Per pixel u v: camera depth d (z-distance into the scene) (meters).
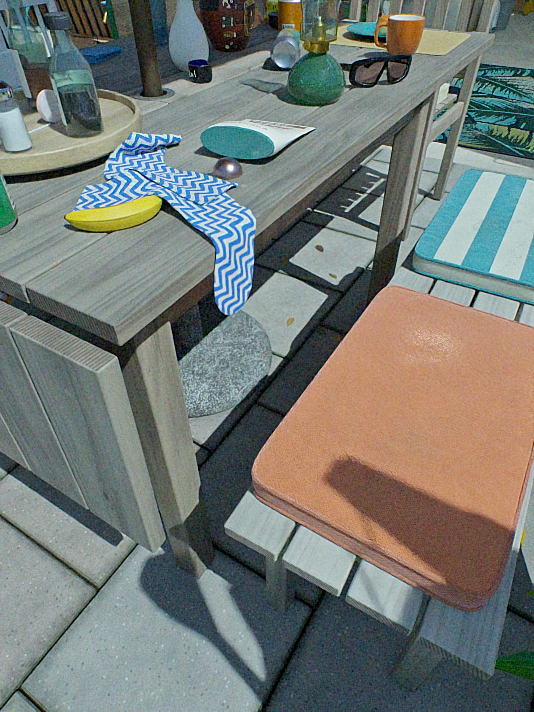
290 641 0.916
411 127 1.196
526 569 1.009
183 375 1.343
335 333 1.566
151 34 0.894
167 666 0.889
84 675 0.880
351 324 1.597
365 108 0.891
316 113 0.874
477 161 2.571
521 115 3.088
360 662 0.890
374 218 2.126
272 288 1.752
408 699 0.848
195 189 0.630
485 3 1.779
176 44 1.053
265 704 0.859
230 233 0.555
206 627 0.936
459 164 2.547
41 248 0.542
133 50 1.265
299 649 0.906
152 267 0.511
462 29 1.869
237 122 0.705
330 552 0.586
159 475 0.752
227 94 0.966
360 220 2.114
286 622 0.941
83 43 3.749
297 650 0.905
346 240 1.991
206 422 1.304
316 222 2.105
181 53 1.060
